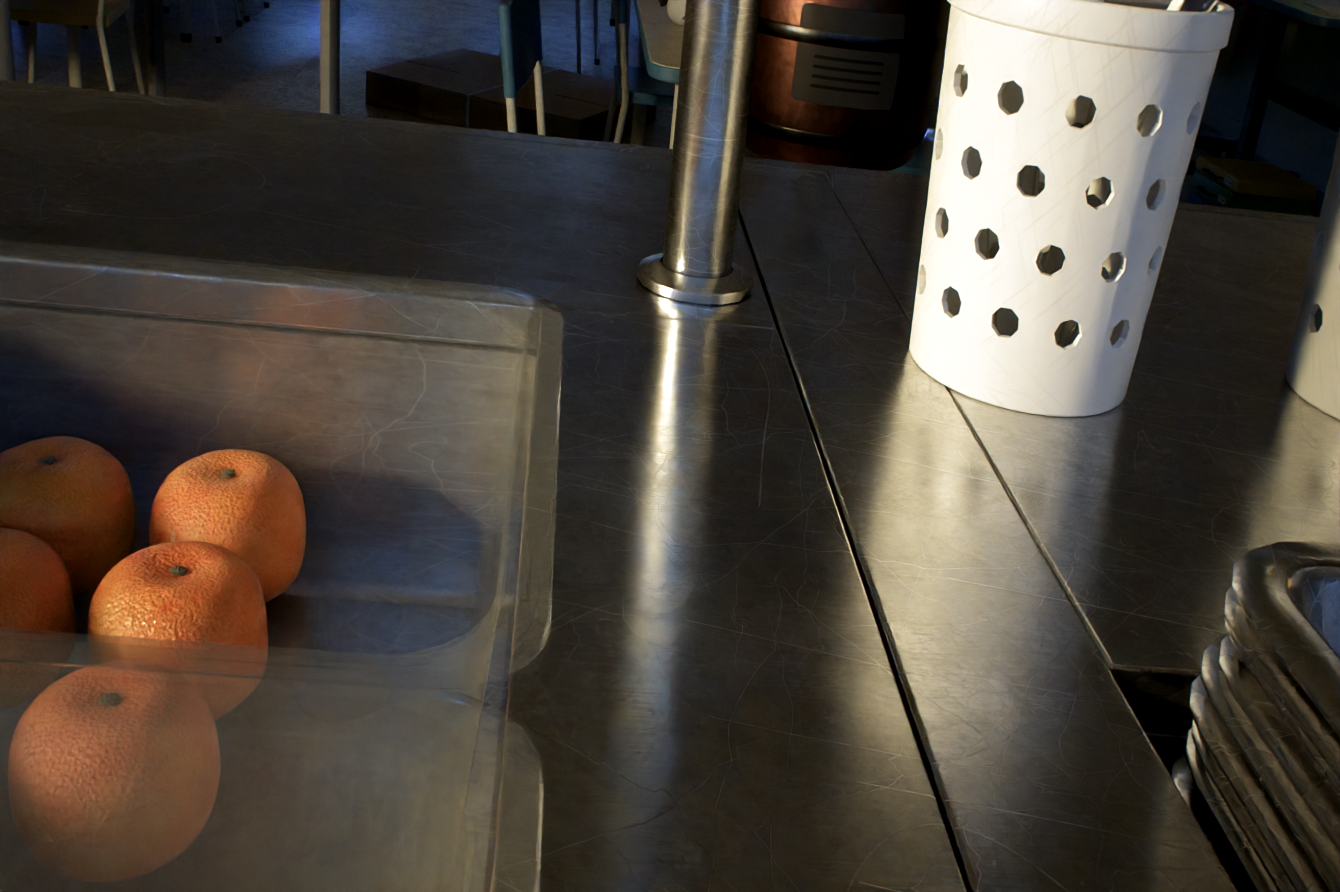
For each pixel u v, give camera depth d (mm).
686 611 362
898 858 286
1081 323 494
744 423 472
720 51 546
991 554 409
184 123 737
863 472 449
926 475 452
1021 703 342
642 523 401
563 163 752
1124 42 452
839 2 1995
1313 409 548
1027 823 301
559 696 322
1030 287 491
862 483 441
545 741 307
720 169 565
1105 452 486
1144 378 557
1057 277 487
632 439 451
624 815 288
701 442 455
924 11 2033
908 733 325
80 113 731
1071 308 491
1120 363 511
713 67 549
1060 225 480
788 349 542
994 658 359
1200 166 4487
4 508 485
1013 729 332
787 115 2076
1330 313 538
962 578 394
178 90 4646
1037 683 350
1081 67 459
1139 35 451
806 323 569
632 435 454
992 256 687
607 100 4752
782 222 698
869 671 347
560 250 617
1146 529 436
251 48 5381
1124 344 508
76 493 494
